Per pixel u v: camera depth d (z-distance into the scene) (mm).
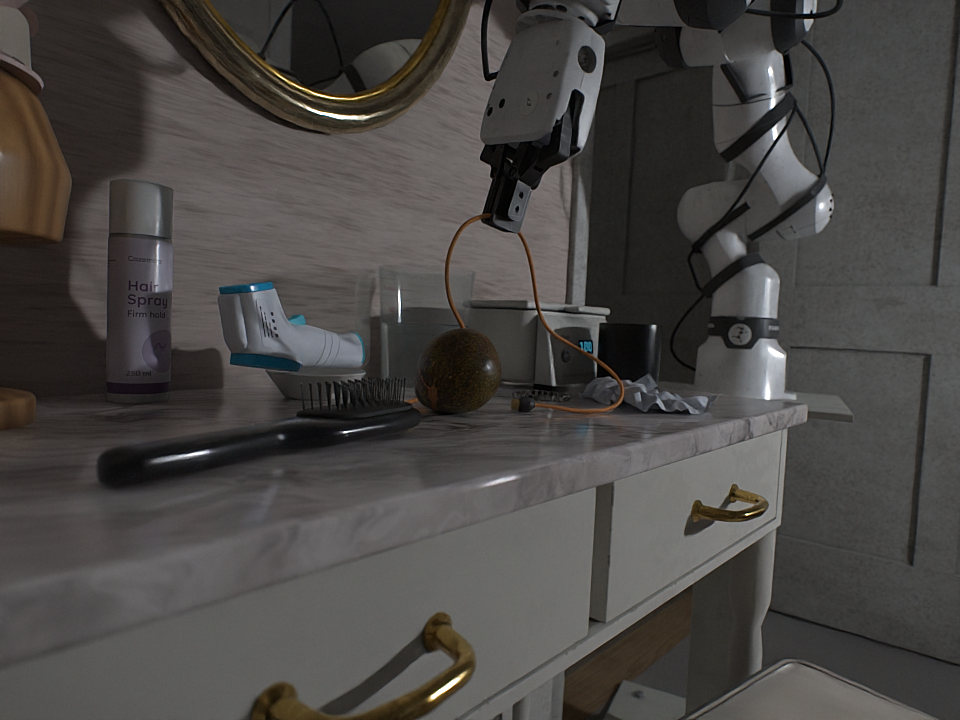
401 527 284
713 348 1107
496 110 545
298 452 367
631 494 490
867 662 1623
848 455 1775
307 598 272
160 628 226
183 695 234
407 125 854
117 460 271
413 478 319
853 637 1756
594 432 488
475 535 353
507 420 529
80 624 189
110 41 582
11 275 539
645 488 507
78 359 581
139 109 604
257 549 231
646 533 514
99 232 586
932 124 1646
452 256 936
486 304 827
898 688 1507
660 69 2529
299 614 270
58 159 407
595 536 479
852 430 1768
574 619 439
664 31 917
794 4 820
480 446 411
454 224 935
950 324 1618
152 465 278
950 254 1616
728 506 652
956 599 1619
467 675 291
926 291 1648
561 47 495
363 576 295
